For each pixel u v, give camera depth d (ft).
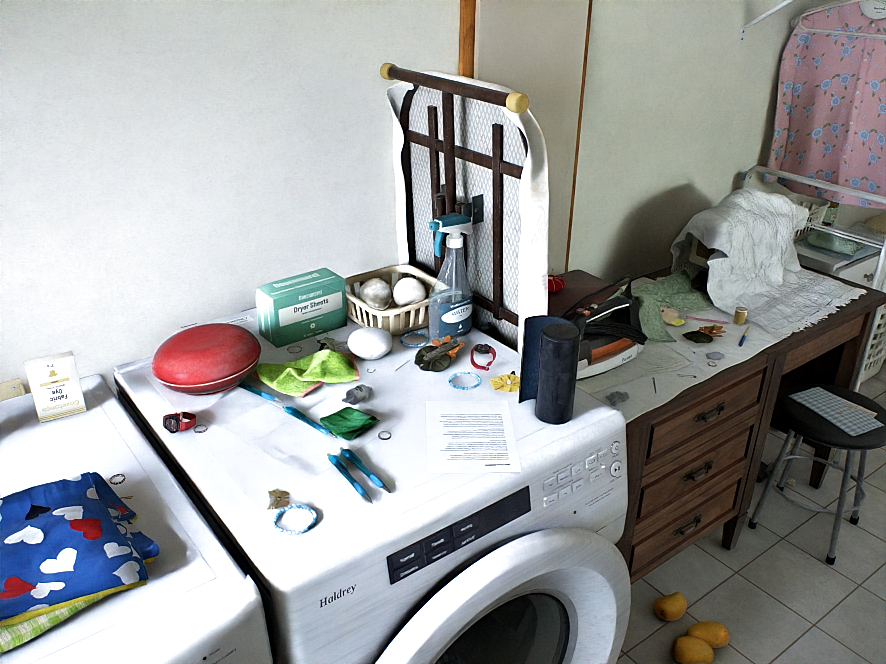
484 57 6.157
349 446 4.213
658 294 7.544
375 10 5.563
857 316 7.555
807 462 9.432
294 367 4.921
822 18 8.405
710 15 7.801
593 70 7.098
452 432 4.344
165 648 3.000
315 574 3.414
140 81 4.786
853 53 8.297
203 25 4.888
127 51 4.679
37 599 2.984
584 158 7.463
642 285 7.608
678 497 6.858
